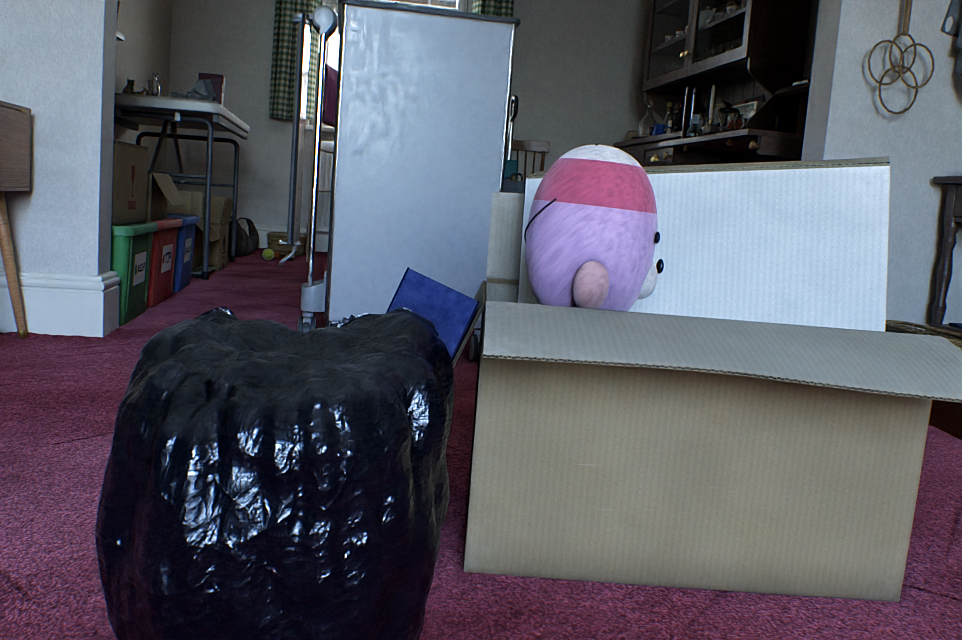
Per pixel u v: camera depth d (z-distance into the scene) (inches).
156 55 196.47
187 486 22.94
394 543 24.84
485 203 83.65
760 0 150.27
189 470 23.03
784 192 40.19
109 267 86.28
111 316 85.16
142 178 98.05
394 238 82.64
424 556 26.24
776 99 144.12
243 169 218.85
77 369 68.76
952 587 38.67
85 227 81.19
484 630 31.72
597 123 232.77
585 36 228.70
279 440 23.08
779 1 150.89
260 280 146.07
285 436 23.15
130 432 24.75
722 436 35.70
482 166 83.07
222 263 159.45
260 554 23.35
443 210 83.05
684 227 42.08
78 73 79.06
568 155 36.65
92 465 46.24
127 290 90.76
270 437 23.14
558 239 35.63
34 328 81.00
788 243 39.90
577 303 35.25
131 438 24.70
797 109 142.17
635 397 35.53
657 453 35.84
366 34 79.40
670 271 42.19
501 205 48.83
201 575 22.98
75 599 31.40
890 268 96.40
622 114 233.58
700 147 136.49
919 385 30.16
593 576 36.58
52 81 78.77
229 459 23.20
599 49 229.86
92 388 63.02
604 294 34.98
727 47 183.69
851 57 91.85
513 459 35.92
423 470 26.86
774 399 35.47
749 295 40.43
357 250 82.21
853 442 35.70
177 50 211.89
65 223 80.82
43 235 80.64
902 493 35.97
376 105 80.51
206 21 212.04
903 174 94.95
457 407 66.32
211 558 23.11
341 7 80.21
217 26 212.65
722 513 36.14
